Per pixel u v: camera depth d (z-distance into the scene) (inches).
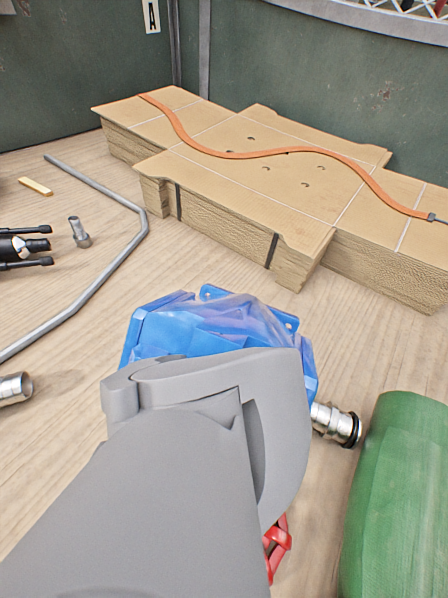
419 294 23.13
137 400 4.91
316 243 21.46
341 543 14.22
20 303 19.97
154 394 4.91
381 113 32.77
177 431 3.63
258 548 2.87
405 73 30.19
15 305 19.83
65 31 30.13
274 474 5.82
